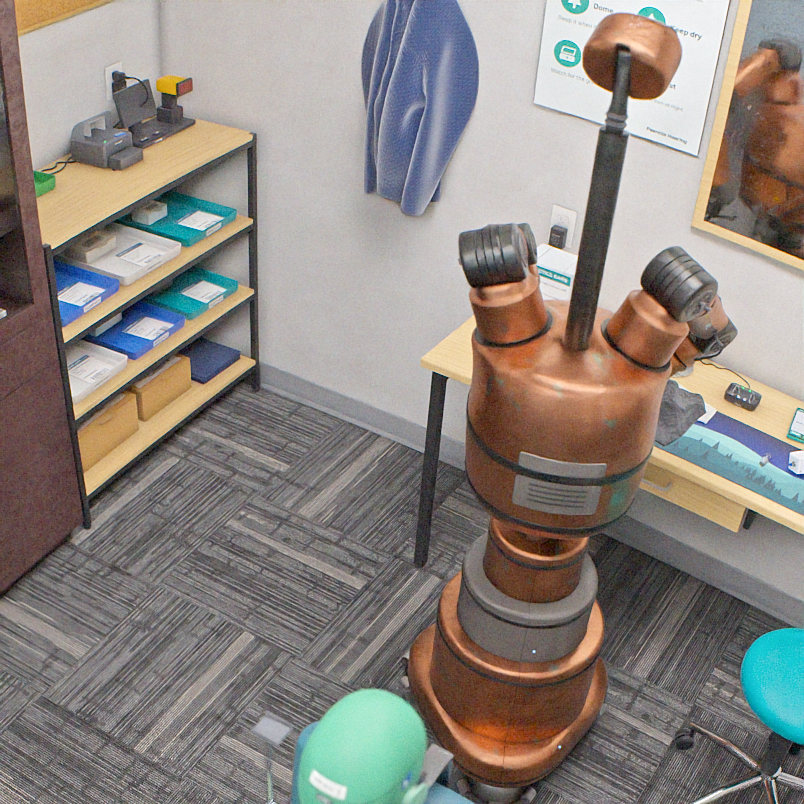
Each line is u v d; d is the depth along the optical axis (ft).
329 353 12.151
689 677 10.691
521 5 8.085
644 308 6.501
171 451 12.263
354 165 10.177
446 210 10.035
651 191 8.784
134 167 9.798
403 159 9.309
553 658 8.518
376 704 4.762
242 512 11.708
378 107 9.160
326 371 12.368
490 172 9.483
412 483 12.100
